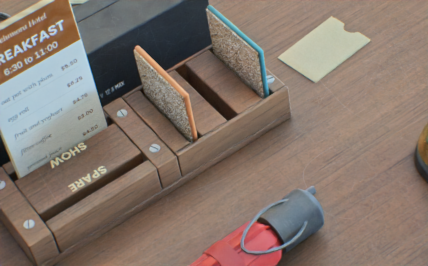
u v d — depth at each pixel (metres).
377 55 1.159
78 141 1.070
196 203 1.053
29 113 1.009
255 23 1.221
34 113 1.013
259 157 1.082
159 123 1.072
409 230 0.995
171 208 1.053
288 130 1.102
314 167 1.063
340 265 0.979
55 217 1.007
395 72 1.137
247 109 1.068
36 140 1.034
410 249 0.981
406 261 0.972
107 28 1.110
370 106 1.109
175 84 1.020
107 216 1.030
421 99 1.106
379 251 0.984
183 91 1.012
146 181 1.034
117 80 1.134
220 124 1.060
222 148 1.074
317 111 1.114
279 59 1.176
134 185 1.027
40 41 0.967
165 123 1.070
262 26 1.216
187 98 1.011
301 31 1.201
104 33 1.105
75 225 1.009
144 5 1.127
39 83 0.995
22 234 0.998
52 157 1.061
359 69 1.148
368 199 1.027
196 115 1.072
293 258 0.992
